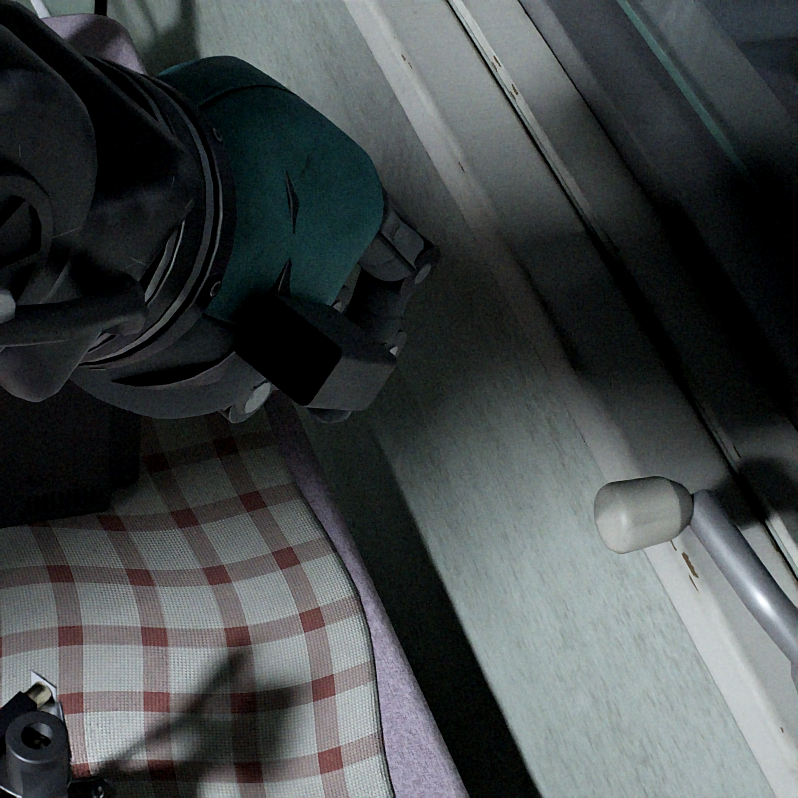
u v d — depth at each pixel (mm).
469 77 727
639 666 696
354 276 942
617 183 684
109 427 793
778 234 658
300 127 382
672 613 663
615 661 716
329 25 915
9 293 263
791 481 592
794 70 1449
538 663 792
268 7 1008
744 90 716
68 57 329
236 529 838
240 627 801
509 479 790
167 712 766
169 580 813
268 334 368
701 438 608
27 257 276
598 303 647
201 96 373
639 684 699
